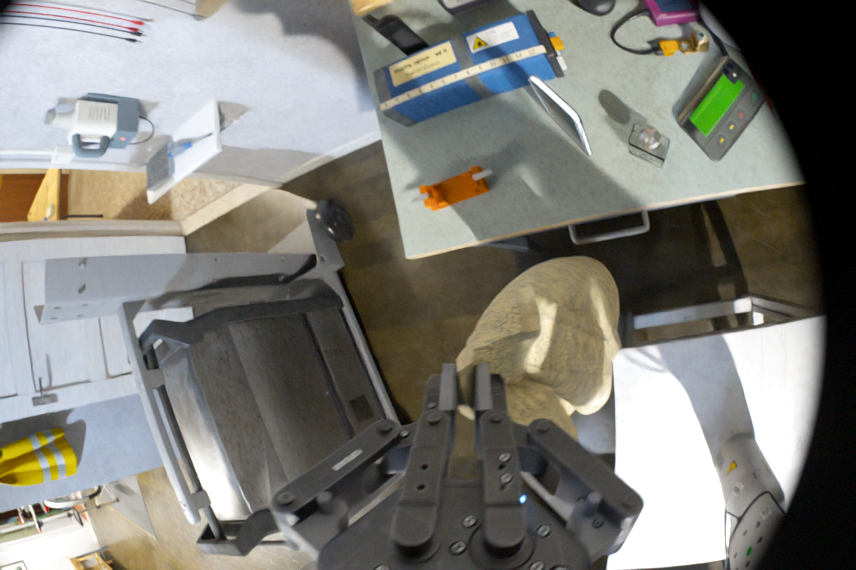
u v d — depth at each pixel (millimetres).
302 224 1661
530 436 145
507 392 231
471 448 1465
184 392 1102
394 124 625
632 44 382
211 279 1262
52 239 1715
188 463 1031
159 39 697
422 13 561
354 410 1386
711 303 835
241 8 677
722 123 320
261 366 1183
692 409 495
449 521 119
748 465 346
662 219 995
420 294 1530
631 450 562
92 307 995
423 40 539
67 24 516
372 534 119
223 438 1027
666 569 997
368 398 1462
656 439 535
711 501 462
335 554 113
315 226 1550
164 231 2334
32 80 626
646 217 486
